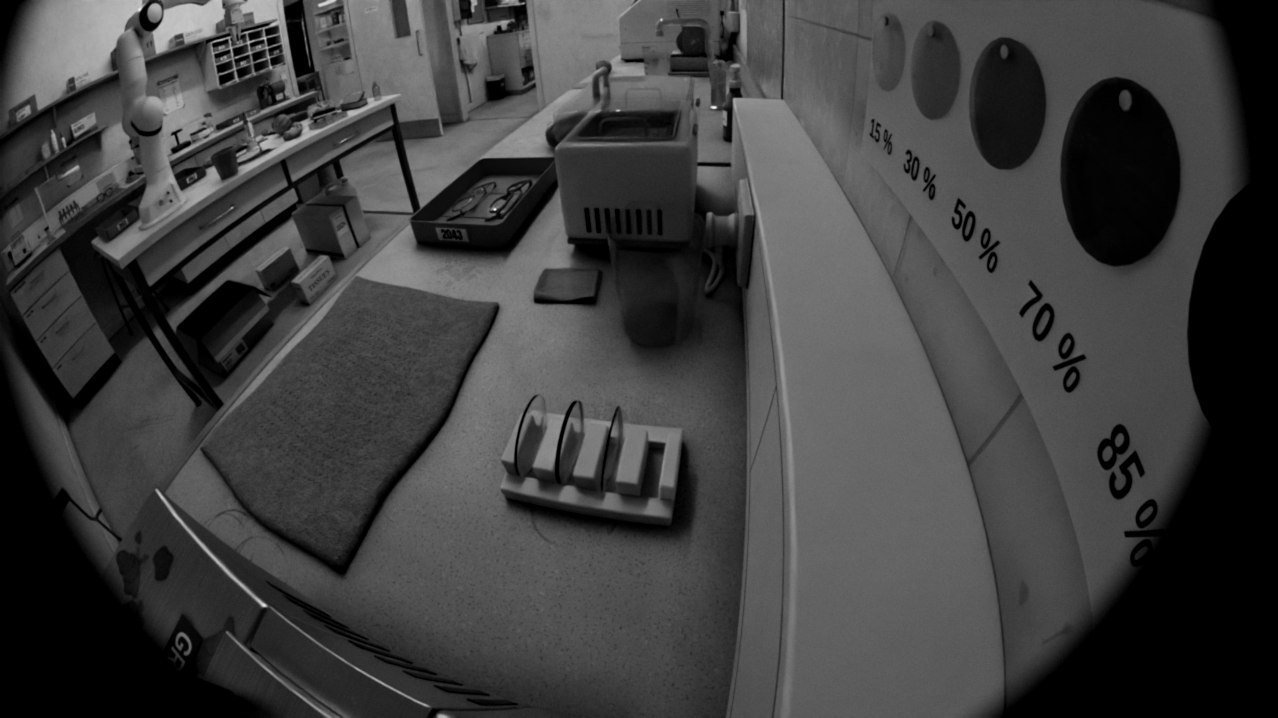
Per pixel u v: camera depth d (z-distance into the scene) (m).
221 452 0.256
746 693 0.104
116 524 0.463
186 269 1.875
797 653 0.084
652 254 0.564
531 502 0.267
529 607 0.195
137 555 0.054
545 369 0.397
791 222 0.346
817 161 0.461
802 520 0.135
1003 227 0.123
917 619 0.080
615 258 0.562
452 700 0.076
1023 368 0.099
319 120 1.711
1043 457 0.083
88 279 1.260
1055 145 0.090
